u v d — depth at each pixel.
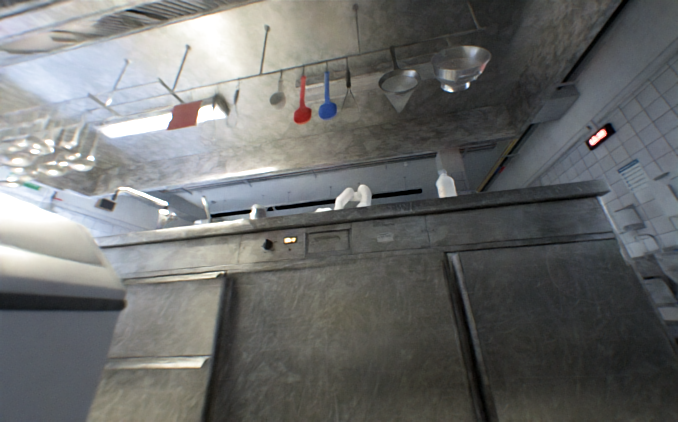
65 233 0.607
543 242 0.771
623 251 0.718
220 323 0.838
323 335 0.799
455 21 1.633
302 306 0.847
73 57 1.731
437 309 0.752
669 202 1.907
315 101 2.083
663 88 1.967
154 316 0.908
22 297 0.418
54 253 0.527
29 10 1.179
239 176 2.533
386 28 1.653
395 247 0.849
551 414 0.612
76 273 0.540
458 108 2.358
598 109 2.549
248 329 0.849
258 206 1.226
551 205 0.811
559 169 3.191
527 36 1.748
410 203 0.872
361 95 2.159
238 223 0.969
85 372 0.541
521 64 1.953
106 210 4.376
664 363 0.612
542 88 1.797
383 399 0.687
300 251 0.906
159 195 4.700
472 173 4.897
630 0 2.019
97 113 2.203
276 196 5.429
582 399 0.613
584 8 1.390
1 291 0.394
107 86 1.956
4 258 0.419
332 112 1.209
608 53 2.379
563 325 0.679
